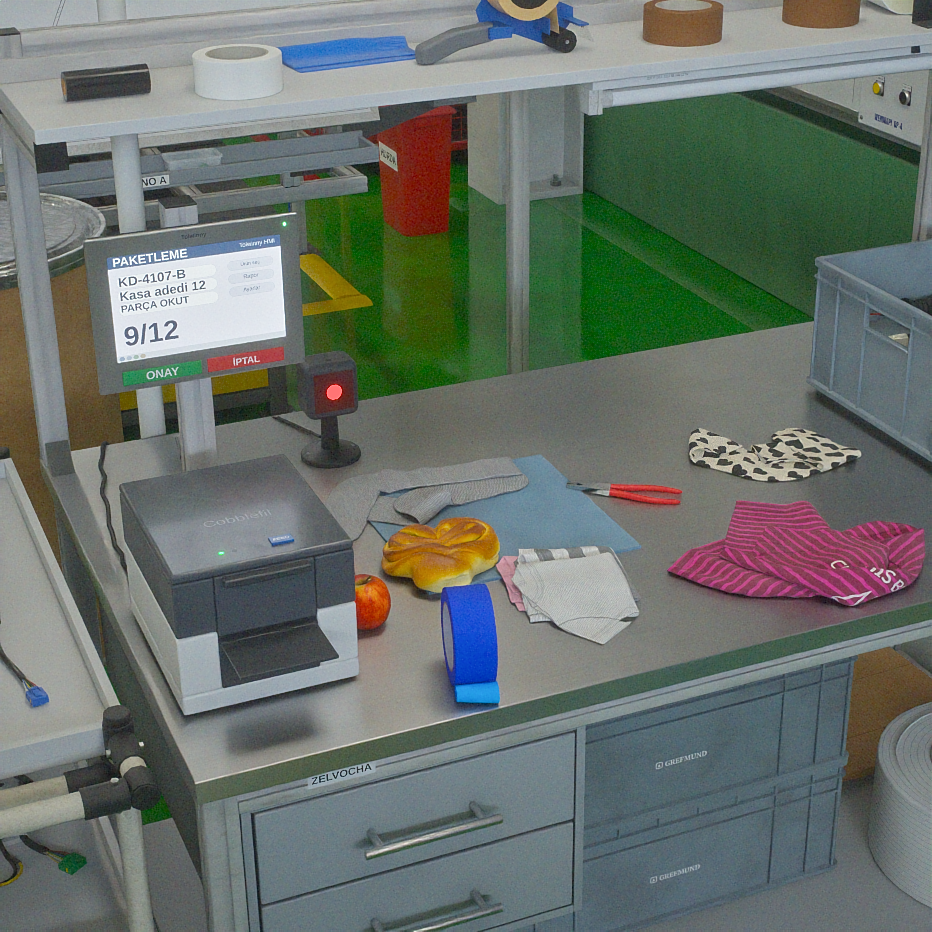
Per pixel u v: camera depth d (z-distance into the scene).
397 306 5.616
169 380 2.155
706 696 2.497
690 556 2.276
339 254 6.104
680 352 2.936
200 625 1.904
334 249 6.155
